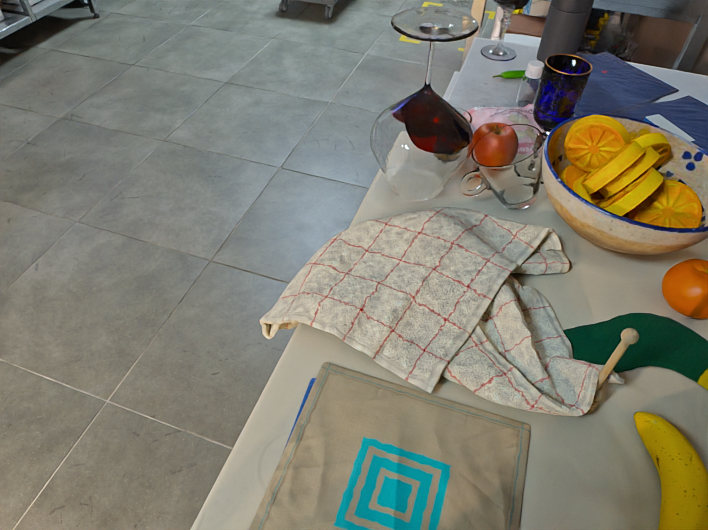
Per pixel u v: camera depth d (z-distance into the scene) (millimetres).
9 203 2079
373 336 492
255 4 3542
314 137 2423
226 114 2555
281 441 439
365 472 420
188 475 1343
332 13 3444
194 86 2746
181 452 1385
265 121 2514
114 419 1446
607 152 584
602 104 973
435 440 439
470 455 431
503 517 397
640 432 434
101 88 2726
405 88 2753
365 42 3139
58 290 1768
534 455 433
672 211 543
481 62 1101
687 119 941
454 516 397
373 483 414
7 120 2507
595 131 575
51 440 1401
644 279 571
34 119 2514
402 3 3582
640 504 406
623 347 397
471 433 444
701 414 460
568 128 621
